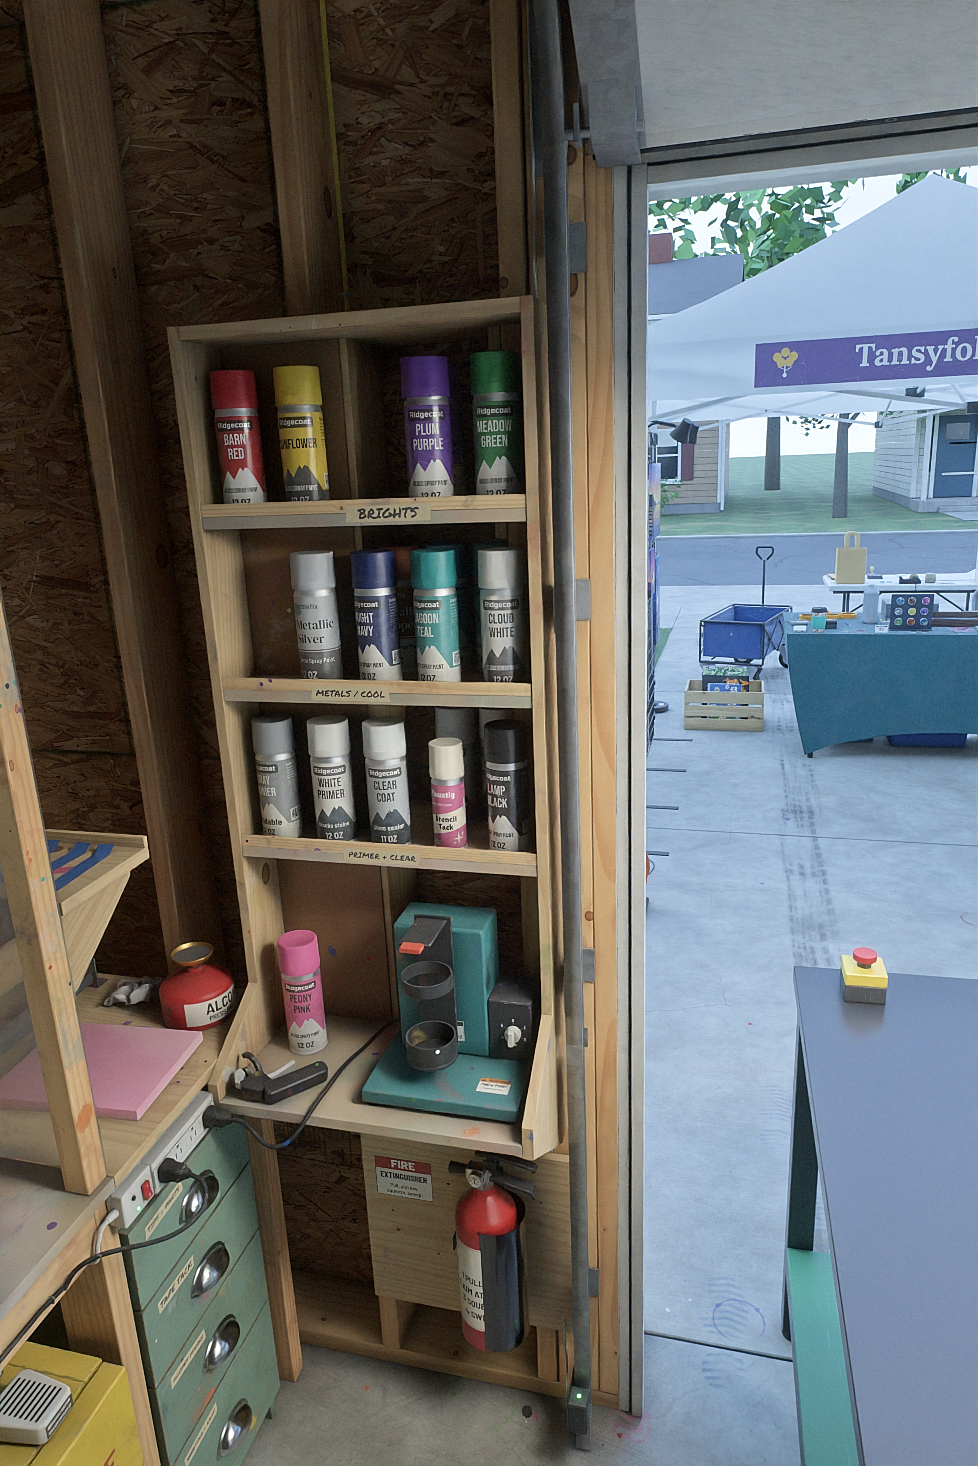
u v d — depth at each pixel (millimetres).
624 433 1331
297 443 1366
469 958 1497
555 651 1416
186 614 1746
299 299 1393
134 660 1637
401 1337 1937
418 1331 1971
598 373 1317
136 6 1472
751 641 7137
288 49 1305
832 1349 1673
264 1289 1752
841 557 7178
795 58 1055
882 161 1269
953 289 3710
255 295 1550
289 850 1531
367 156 1447
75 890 1218
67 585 1793
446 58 1383
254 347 1424
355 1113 1469
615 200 1253
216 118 1488
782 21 1021
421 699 1399
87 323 1487
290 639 1544
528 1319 1713
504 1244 1621
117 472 1560
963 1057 1498
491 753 1426
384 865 1494
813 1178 1835
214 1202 1571
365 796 1589
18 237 1626
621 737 1455
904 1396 970
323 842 1510
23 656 1863
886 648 5282
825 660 5385
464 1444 1779
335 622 1453
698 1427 1791
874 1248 1150
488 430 1293
